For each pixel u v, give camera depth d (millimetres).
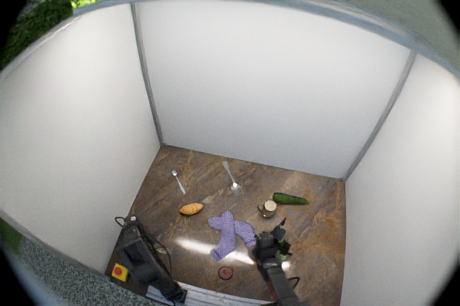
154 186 1208
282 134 1125
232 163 1329
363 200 963
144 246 564
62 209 596
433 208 446
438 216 412
